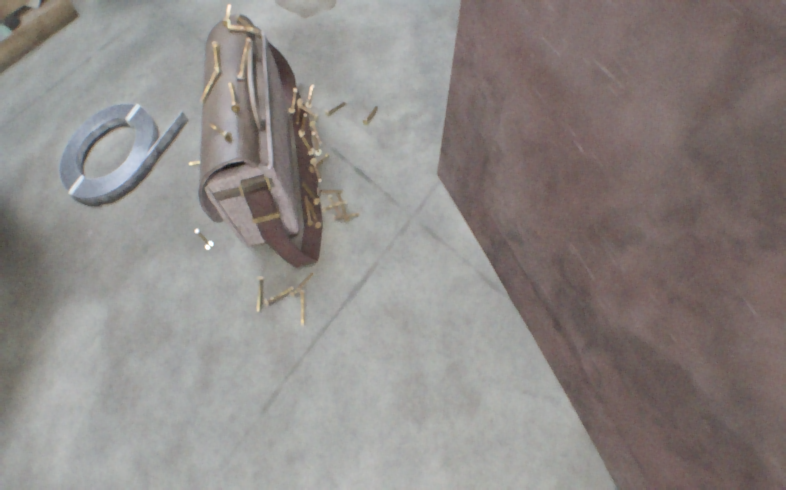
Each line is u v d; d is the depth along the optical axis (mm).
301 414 651
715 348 320
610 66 321
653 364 404
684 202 301
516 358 679
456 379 668
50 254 798
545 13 368
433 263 761
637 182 341
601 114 352
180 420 649
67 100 1006
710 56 241
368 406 654
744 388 304
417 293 737
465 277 747
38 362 696
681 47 257
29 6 1206
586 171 400
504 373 669
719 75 240
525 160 501
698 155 275
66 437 638
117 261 785
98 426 646
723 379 322
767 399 286
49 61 1086
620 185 362
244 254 782
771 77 212
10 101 1019
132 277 768
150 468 616
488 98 534
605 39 315
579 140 393
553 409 640
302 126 881
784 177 224
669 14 256
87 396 668
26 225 833
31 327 727
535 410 641
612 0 294
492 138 566
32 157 922
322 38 1058
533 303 636
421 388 664
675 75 269
